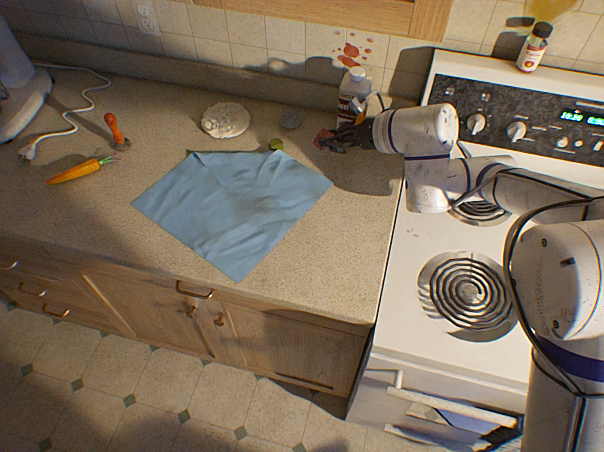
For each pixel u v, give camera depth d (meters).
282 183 1.177
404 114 0.986
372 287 1.012
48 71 1.434
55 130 1.285
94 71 1.434
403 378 1.077
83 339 1.883
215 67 1.304
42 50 1.423
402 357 0.960
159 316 1.466
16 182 1.177
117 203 1.140
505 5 0.974
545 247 0.447
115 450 1.648
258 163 1.208
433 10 0.710
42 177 1.187
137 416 1.714
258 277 1.025
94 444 1.659
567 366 0.468
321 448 1.656
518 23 0.997
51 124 1.299
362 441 1.670
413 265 1.050
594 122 1.062
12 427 1.689
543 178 0.777
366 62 1.178
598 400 0.459
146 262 1.045
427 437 1.464
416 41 1.095
